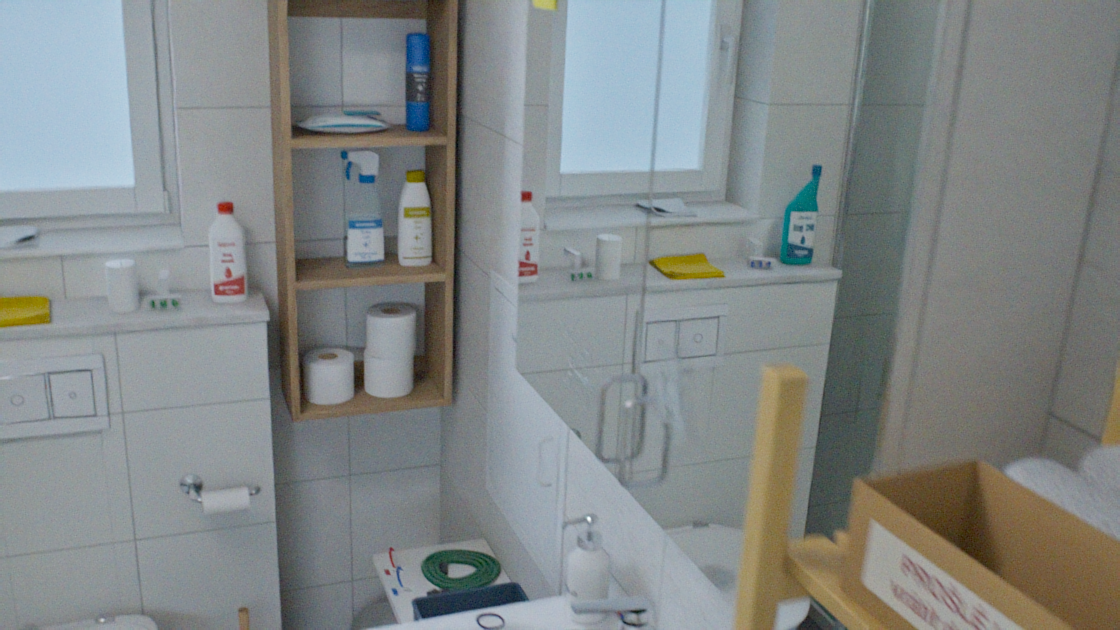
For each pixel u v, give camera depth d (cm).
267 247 236.3
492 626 162.4
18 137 226.6
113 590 229.1
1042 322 78.9
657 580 152.5
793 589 65.2
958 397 78.1
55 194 230.4
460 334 241.8
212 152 225.8
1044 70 71.6
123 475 222.1
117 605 230.5
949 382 77.3
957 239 73.4
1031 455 83.0
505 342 209.3
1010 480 59.7
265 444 231.5
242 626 230.8
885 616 57.3
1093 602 54.9
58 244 222.2
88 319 212.2
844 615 59.4
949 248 73.4
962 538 63.5
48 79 225.3
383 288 249.2
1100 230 76.4
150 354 216.4
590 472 173.6
